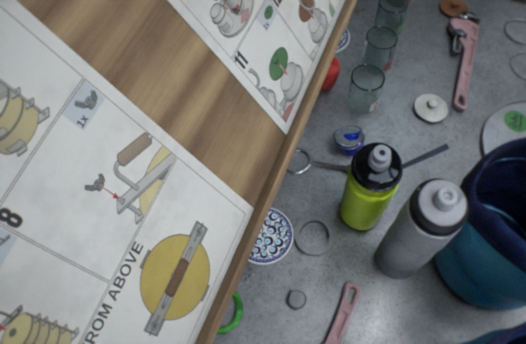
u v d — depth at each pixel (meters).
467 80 0.794
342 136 0.746
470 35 0.839
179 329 0.312
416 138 0.765
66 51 0.242
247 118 0.361
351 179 0.584
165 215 0.300
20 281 0.226
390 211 0.707
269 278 0.676
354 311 0.640
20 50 0.222
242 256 0.346
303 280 0.669
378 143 0.561
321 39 0.440
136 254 0.283
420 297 0.639
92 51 0.255
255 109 0.368
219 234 0.340
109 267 0.268
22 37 0.222
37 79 0.230
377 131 0.779
